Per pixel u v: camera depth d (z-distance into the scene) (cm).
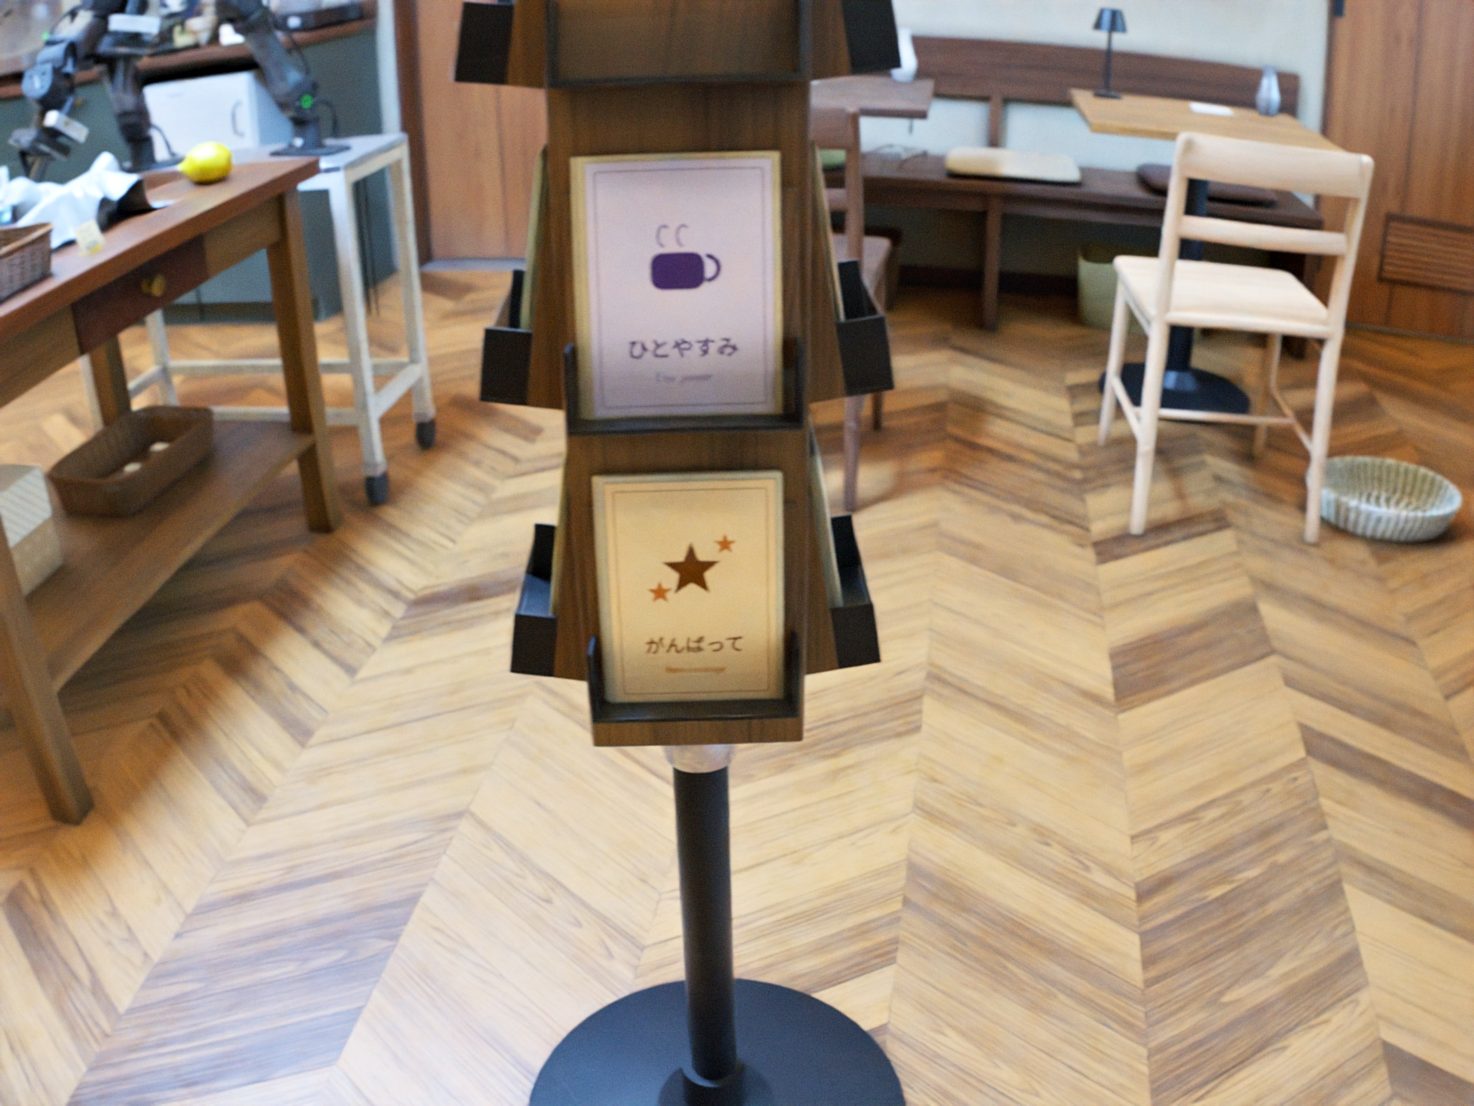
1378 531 231.2
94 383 231.6
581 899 151.9
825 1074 124.6
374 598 216.9
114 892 148.6
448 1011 134.8
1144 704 186.4
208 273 186.8
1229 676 192.3
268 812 165.0
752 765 175.6
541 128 389.5
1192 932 143.4
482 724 184.2
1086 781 170.6
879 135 361.5
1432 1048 122.0
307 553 232.0
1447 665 192.5
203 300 358.5
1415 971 133.2
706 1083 114.7
